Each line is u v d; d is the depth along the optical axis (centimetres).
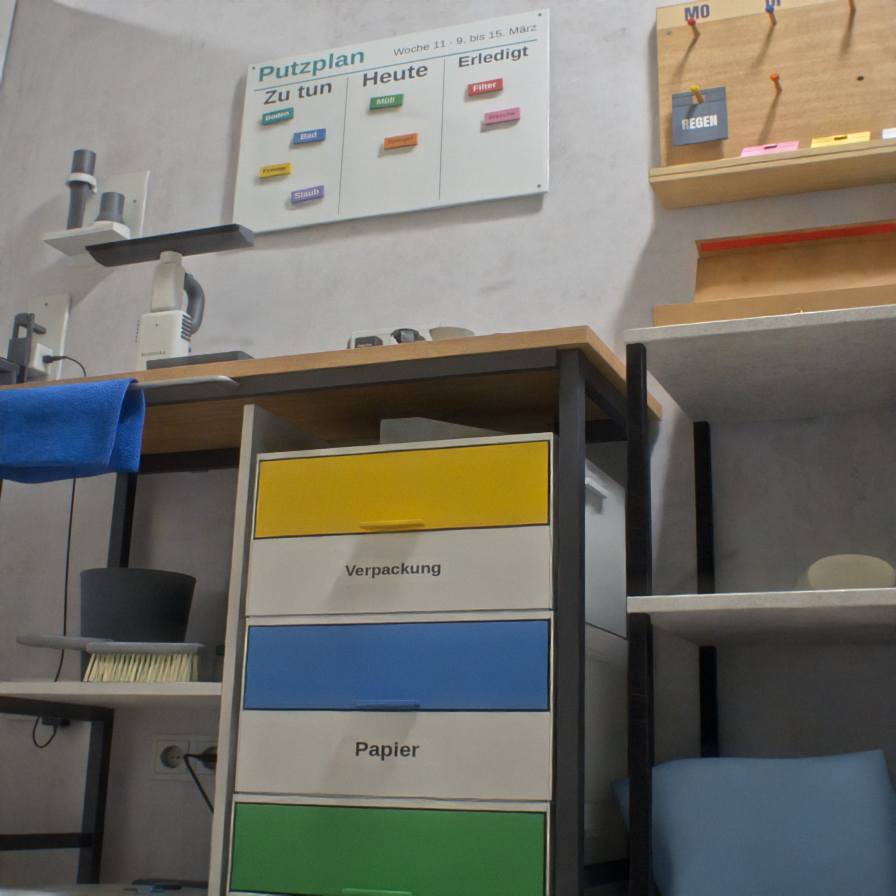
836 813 138.5
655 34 216.7
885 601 138.5
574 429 160.5
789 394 176.7
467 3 232.4
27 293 248.3
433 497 164.7
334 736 159.7
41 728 217.9
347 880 153.5
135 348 234.9
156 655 177.4
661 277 203.0
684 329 155.9
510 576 158.0
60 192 253.3
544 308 208.5
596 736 166.3
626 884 173.8
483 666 155.7
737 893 142.2
